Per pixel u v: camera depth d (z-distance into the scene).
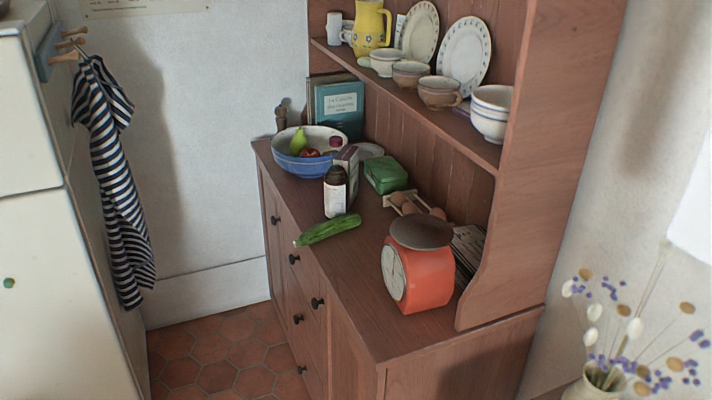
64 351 1.338
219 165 1.916
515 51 1.029
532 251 1.004
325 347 1.402
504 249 0.963
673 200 0.784
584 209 0.972
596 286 0.979
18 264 1.166
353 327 1.060
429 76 1.154
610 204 0.908
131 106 1.408
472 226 1.254
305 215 1.423
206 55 1.693
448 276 1.035
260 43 1.747
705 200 0.578
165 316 2.152
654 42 0.761
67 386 1.400
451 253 1.034
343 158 1.376
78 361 1.373
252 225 2.114
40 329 1.275
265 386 1.916
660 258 0.731
